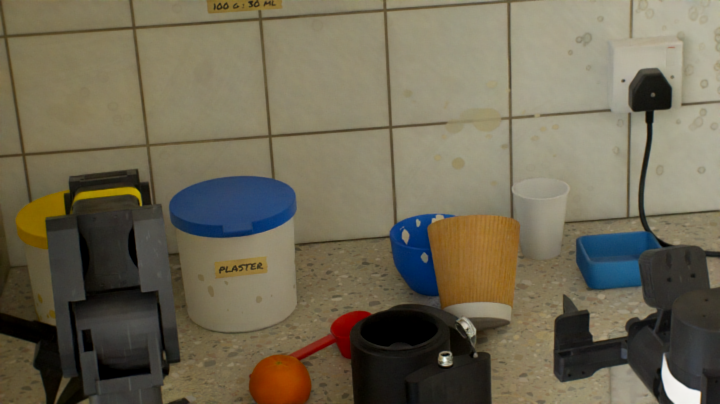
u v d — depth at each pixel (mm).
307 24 1855
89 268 1144
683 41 1903
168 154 1903
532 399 1582
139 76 1862
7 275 1964
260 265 1714
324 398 1605
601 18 1883
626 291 1797
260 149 1911
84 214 1138
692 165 1967
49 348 1435
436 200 1957
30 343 1753
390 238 1805
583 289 1807
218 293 1728
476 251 1669
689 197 1984
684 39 1902
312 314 1783
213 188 1785
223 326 1744
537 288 1816
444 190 1952
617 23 1887
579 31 1887
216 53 1859
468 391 1471
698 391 1160
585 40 1892
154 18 1837
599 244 1863
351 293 1828
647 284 1224
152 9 1832
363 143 1919
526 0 1866
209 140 1901
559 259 1886
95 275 1146
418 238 1859
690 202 1987
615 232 1950
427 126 1917
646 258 1215
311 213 1949
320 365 1671
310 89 1886
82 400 1470
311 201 1943
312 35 1861
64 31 1834
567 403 1572
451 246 1678
